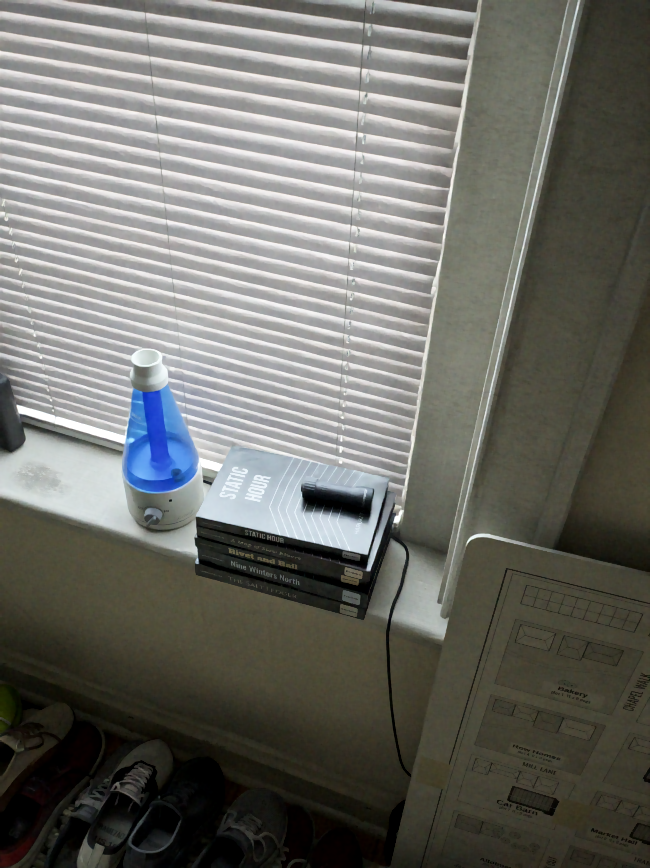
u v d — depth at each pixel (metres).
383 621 1.058
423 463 1.046
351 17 0.742
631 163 0.623
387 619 1.057
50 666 1.631
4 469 1.231
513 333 0.753
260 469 1.091
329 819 1.547
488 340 0.894
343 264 0.916
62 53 0.871
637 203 0.640
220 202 0.923
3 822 1.459
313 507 1.042
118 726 1.654
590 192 0.648
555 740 1.084
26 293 1.123
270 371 1.060
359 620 1.130
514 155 0.757
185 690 1.497
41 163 0.978
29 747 1.472
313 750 1.469
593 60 0.587
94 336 1.136
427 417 0.995
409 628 1.049
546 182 0.653
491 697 1.066
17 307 1.152
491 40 0.701
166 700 1.552
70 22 0.851
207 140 0.874
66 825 1.433
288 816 1.493
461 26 0.716
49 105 0.918
